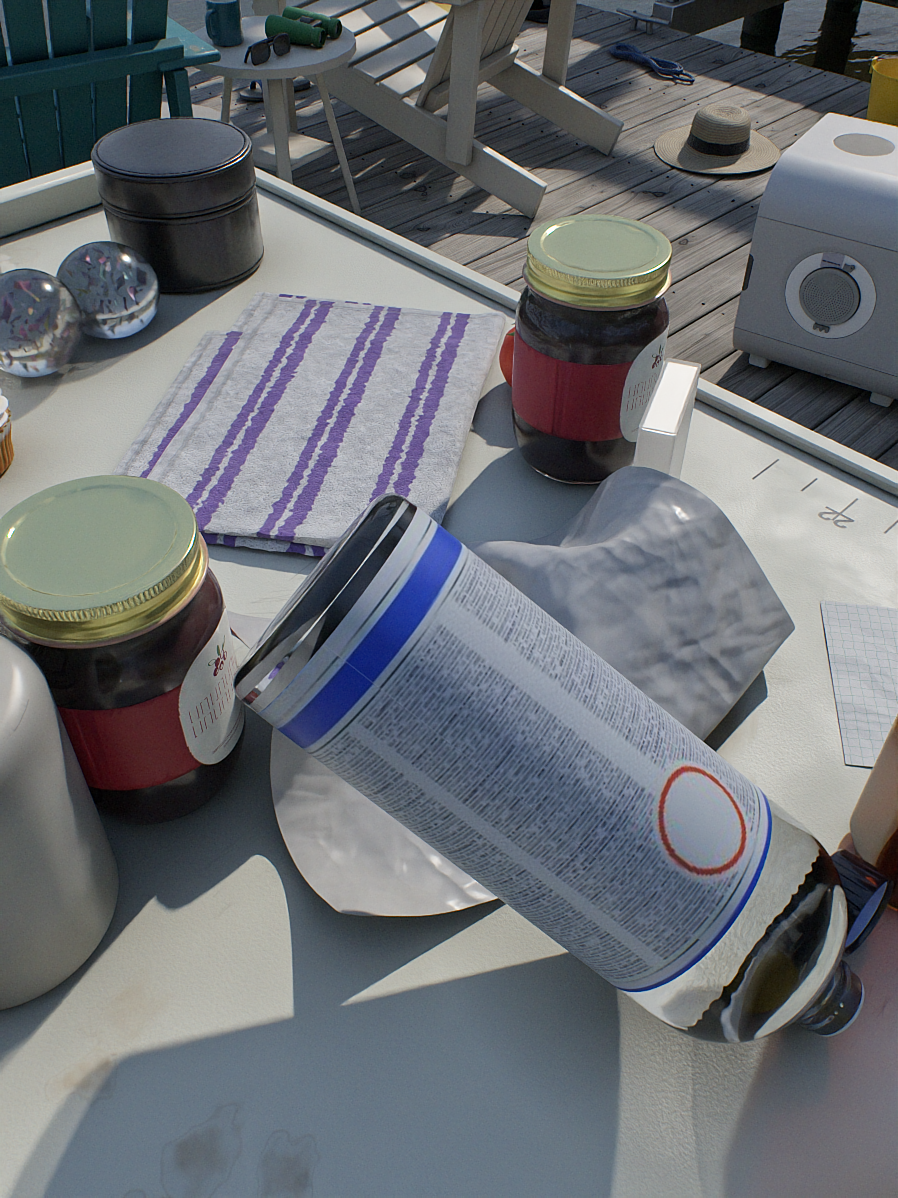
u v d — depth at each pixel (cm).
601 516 49.4
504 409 65.4
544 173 313.8
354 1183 33.9
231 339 70.5
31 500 38.2
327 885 40.1
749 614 47.2
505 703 30.6
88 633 35.1
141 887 41.5
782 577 54.5
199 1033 37.3
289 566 55.0
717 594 46.4
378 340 69.8
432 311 73.3
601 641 44.7
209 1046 37.0
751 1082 36.2
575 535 51.5
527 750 30.7
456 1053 36.9
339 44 256.8
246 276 77.7
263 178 88.5
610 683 32.9
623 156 323.3
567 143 330.5
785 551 56.0
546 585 46.1
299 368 67.3
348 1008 38.0
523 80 322.1
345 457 60.3
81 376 67.9
